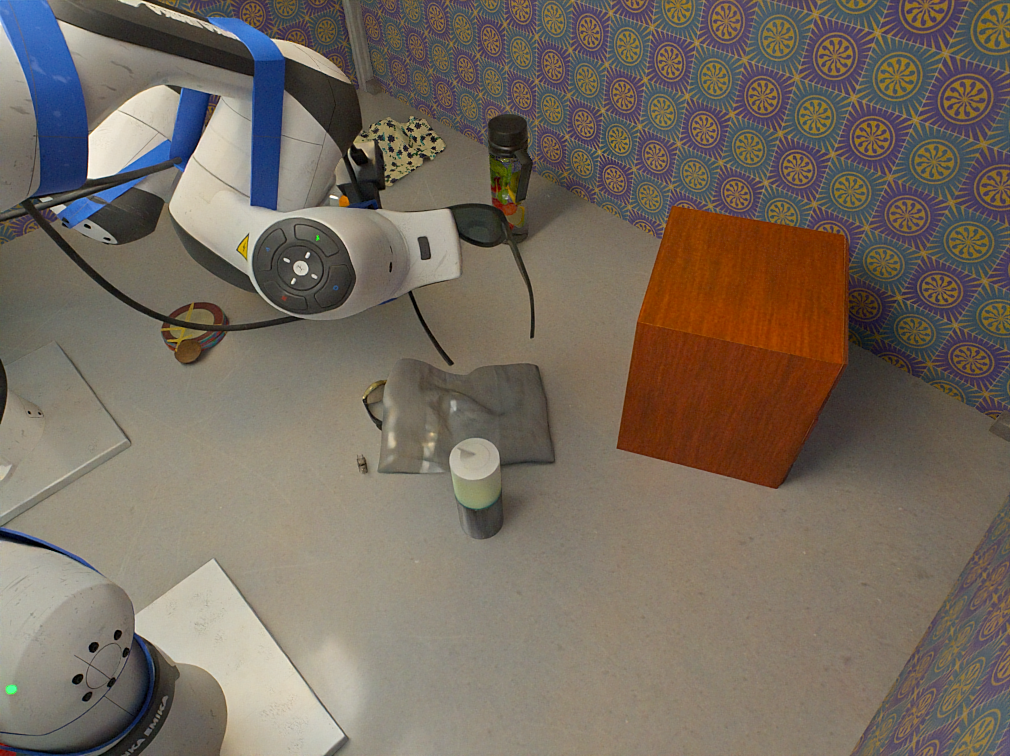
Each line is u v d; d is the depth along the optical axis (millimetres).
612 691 728
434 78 1465
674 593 799
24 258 1251
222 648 751
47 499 904
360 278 484
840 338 723
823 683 728
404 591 808
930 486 885
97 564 840
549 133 1298
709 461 890
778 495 882
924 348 972
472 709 720
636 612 785
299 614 793
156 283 1193
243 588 815
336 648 766
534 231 1264
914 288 933
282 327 1112
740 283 784
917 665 681
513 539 850
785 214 1018
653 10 989
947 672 563
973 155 788
